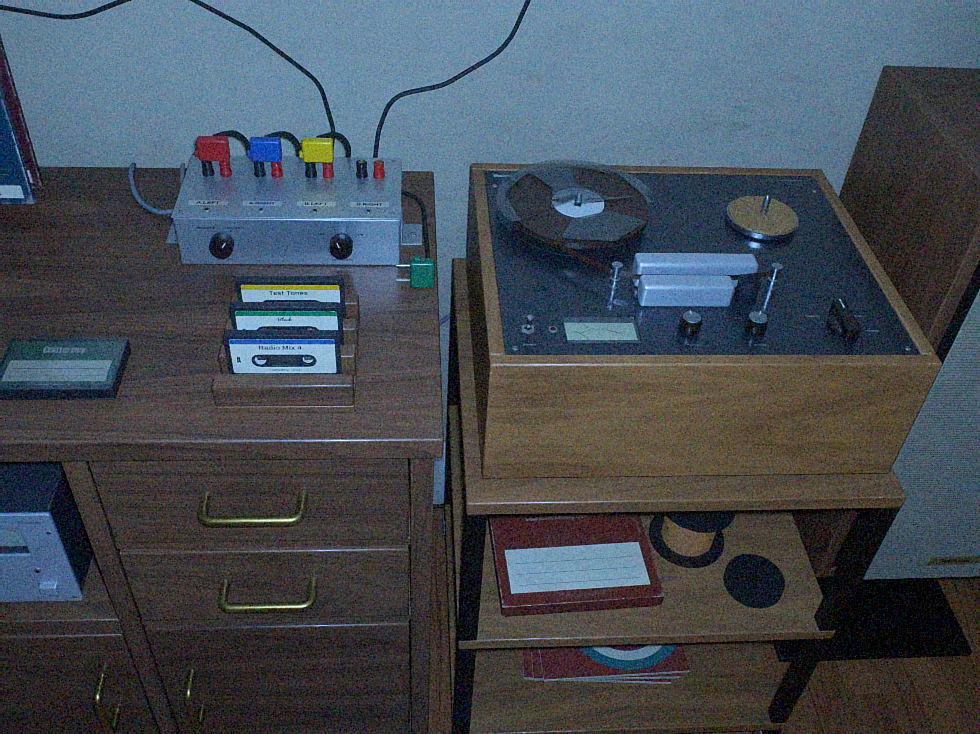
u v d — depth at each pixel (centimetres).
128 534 92.5
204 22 111.5
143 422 84.8
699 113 123.5
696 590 119.3
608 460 95.7
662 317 92.9
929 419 109.6
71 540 100.1
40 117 118.1
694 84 120.8
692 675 136.1
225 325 90.3
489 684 133.3
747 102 122.9
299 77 116.8
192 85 116.6
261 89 117.5
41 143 120.4
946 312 101.3
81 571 103.1
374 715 118.9
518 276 96.6
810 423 93.9
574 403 90.0
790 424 93.9
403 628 106.3
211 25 111.8
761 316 91.2
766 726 131.4
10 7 107.9
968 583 163.2
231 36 112.8
